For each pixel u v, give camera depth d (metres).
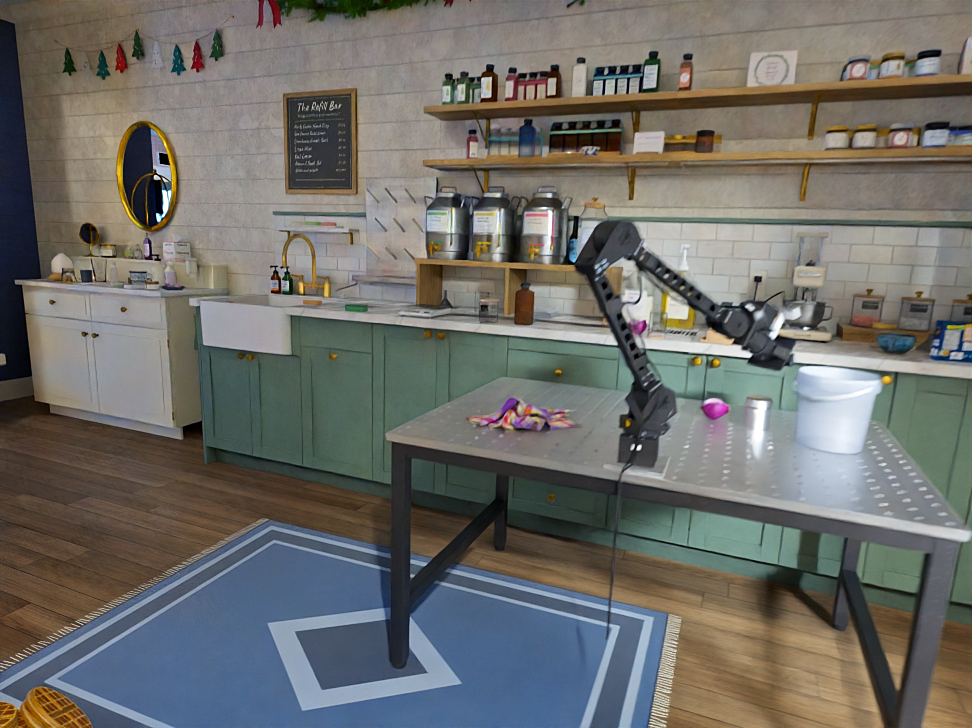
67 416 4.082
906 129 2.280
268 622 1.957
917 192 2.407
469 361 2.608
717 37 2.587
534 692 1.691
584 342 2.391
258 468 3.257
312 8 3.253
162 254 4.041
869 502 1.279
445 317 2.698
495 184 3.073
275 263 3.691
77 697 1.611
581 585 2.248
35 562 2.266
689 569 2.392
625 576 2.322
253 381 3.090
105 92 4.000
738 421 1.874
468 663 1.799
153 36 3.769
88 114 4.094
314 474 3.113
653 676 1.773
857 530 1.239
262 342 2.977
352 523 2.677
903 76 2.292
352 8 3.099
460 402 1.979
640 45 2.708
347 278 3.477
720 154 2.462
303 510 2.789
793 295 2.539
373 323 2.755
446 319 2.625
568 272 2.976
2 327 4.357
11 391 4.444
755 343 1.499
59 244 4.420
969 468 1.966
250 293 3.804
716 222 2.674
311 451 3.018
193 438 3.731
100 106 4.038
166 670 1.723
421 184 3.187
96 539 2.453
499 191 3.071
